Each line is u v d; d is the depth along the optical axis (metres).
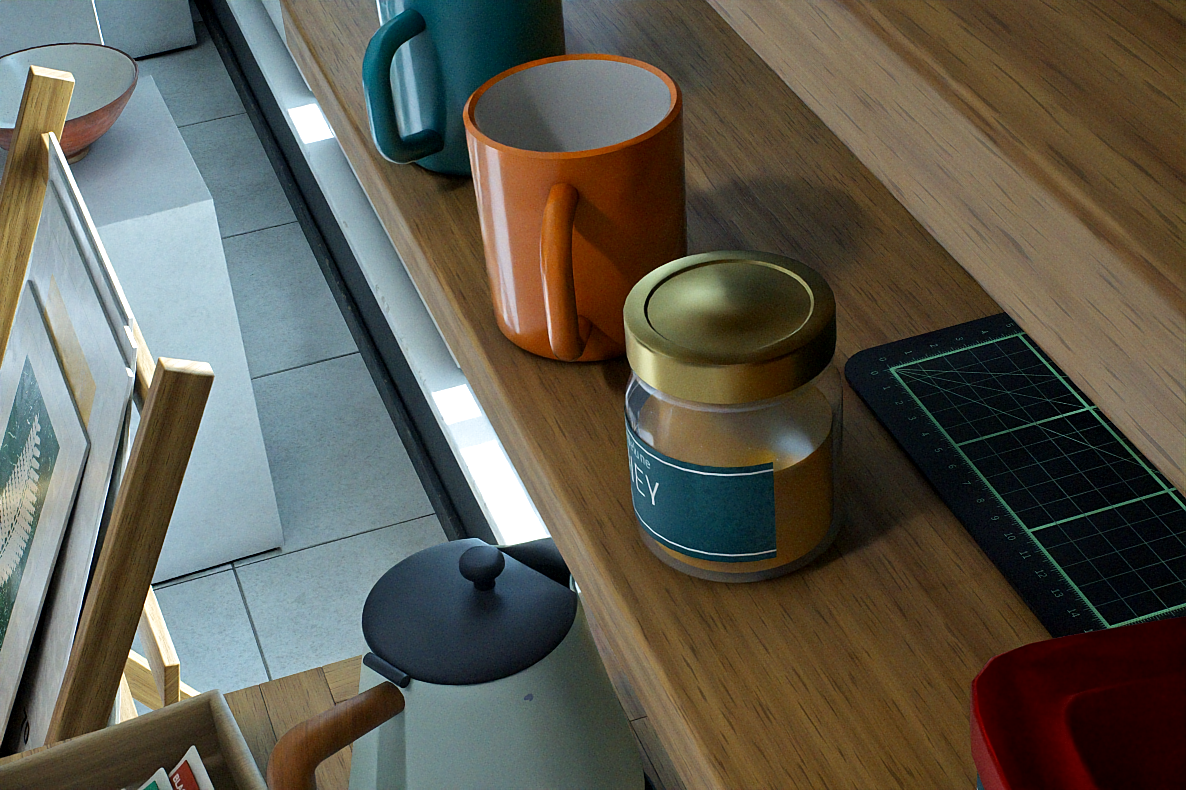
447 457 2.848
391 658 1.089
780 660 0.646
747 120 0.924
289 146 3.643
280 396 3.267
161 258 2.651
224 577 2.924
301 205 3.609
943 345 0.769
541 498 0.750
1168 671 0.458
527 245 0.755
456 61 0.866
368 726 1.077
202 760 1.311
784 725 0.624
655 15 1.016
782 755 0.614
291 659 2.776
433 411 2.677
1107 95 0.334
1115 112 0.329
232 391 2.789
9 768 1.257
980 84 0.340
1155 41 0.347
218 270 2.688
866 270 0.819
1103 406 0.317
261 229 3.687
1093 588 0.657
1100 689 0.454
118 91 2.753
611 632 0.694
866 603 0.664
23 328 2.067
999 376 0.751
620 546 0.696
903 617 0.658
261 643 2.807
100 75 2.782
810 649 0.649
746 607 0.667
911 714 0.623
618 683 1.345
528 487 0.768
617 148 0.730
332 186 3.127
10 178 2.155
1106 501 0.691
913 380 0.753
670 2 1.026
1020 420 0.729
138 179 2.688
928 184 0.357
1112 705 0.451
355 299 3.331
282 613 2.852
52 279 2.004
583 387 0.771
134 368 1.770
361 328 3.284
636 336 0.642
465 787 1.102
